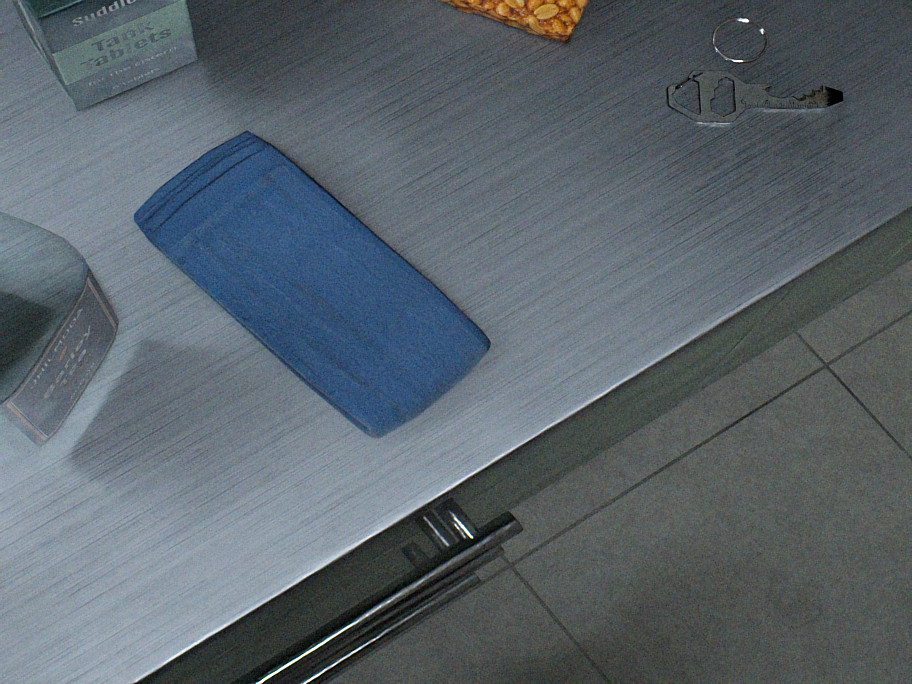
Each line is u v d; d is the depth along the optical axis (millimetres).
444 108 916
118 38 842
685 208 908
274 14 926
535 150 912
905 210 918
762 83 935
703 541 1679
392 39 927
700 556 1674
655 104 926
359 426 848
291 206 869
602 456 1699
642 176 912
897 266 1667
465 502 1227
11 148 890
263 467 846
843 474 1712
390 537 1134
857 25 951
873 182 921
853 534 1693
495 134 913
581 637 1640
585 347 879
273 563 832
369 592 1486
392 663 1619
